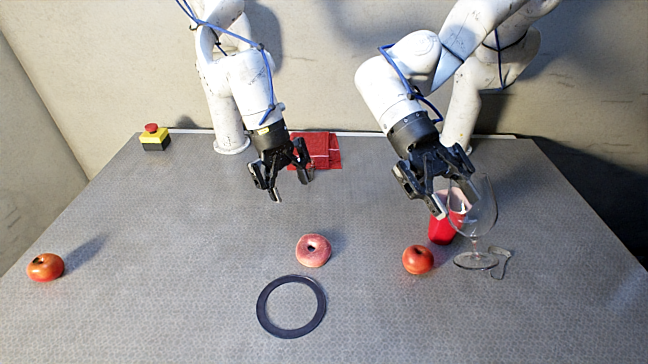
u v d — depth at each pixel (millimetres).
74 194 1394
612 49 1074
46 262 703
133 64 1139
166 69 1147
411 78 565
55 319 662
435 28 1045
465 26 605
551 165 1088
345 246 814
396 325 658
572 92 1169
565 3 993
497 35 824
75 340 630
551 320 670
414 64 542
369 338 638
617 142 1294
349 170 1056
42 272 694
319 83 1167
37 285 721
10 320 659
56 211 1306
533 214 908
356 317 670
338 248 808
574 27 1035
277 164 668
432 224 796
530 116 1231
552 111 1217
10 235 1122
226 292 712
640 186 1431
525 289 725
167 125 1289
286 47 1091
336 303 694
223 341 630
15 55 1127
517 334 647
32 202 1201
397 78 551
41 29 1073
